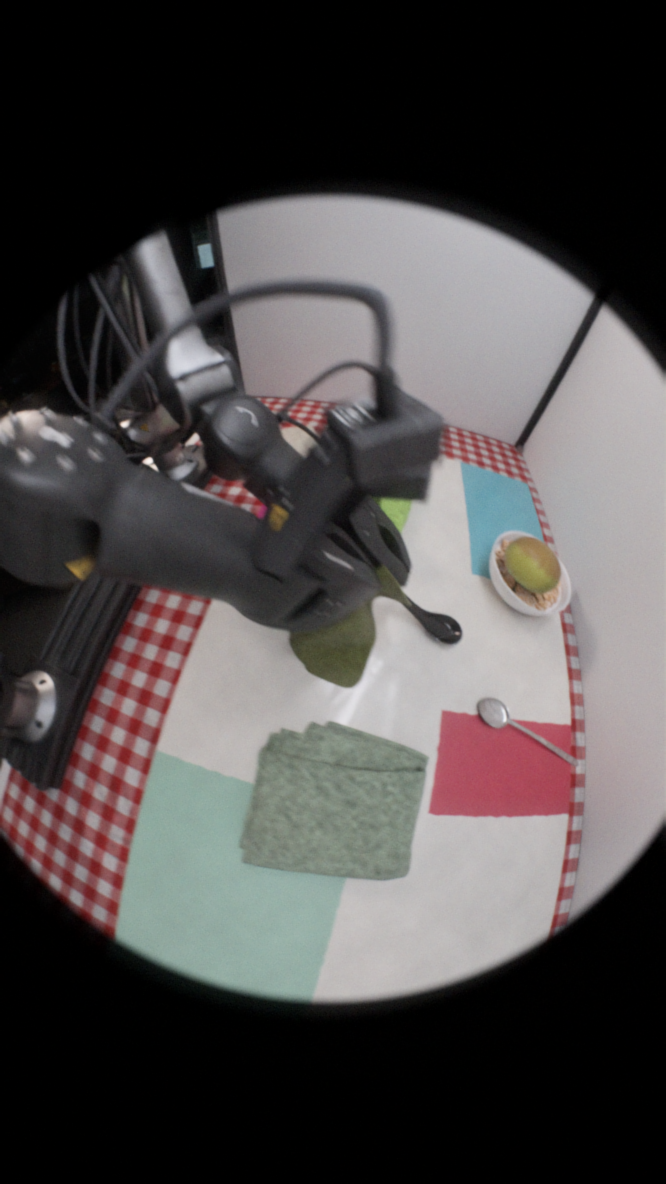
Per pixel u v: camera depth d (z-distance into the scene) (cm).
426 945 19.5
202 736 31.4
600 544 36.4
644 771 19.9
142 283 11.9
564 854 23.7
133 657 35.5
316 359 60.5
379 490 18.1
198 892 22.0
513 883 22.7
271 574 16.4
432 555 45.9
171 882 22.2
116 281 13.8
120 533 10.3
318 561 16.9
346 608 23.0
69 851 21.6
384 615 40.3
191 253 209.8
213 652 36.6
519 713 33.7
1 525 7.2
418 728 33.0
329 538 21.5
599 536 36.7
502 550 41.4
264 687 34.8
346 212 28.4
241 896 22.4
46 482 7.0
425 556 45.7
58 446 7.7
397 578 29.3
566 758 29.9
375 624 37.4
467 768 30.5
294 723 32.9
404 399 10.0
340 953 19.2
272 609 18.4
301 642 34.2
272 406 69.7
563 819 26.2
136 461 197.7
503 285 34.1
